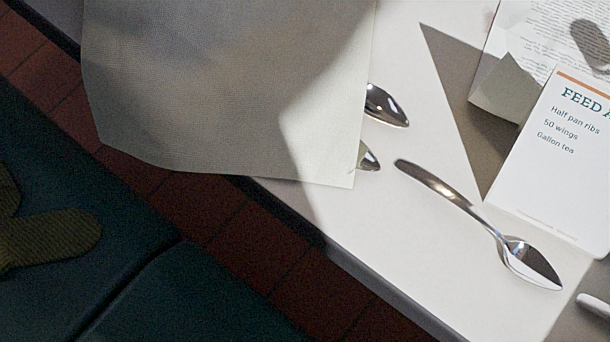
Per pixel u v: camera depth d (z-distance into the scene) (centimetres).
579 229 47.6
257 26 56.3
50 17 58.2
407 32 57.6
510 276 48.2
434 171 51.9
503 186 48.5
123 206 83.4
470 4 59.1
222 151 52.3
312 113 52.1
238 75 54.2
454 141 53.0
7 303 75.2
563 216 47.5
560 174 45.1
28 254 77.7
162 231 82.7
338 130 51.8
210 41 55.6
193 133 52.9
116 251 78.8
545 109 42.2
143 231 81.4
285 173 51.0
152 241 80.9
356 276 50.7
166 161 54.1
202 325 75.1
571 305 47.2
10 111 88.7
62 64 145.8
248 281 125.0
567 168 44.5
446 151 52.6
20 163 83.7
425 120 53.8
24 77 144.3
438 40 57.3
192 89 54.3
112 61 55.3
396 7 58.8
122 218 81.7
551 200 47.1
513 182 47.8
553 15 58.6
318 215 50.2
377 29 57.7
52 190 82.1
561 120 42.1
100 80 56.3
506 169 47.3
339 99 52.7
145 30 54.2
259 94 52.9
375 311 122.7
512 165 46.8
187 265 79.9
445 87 55.2
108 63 55.5
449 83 55.4
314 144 51.4
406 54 56.6
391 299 49.3
